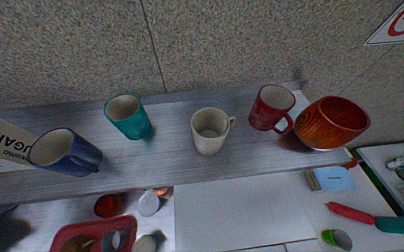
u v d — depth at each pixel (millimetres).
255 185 532
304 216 476
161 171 322
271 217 477
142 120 327
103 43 277
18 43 261
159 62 324
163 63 327
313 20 285
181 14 252
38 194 302
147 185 307
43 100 379
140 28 263
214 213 487
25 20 235
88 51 287
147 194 636
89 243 595
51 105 390
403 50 372
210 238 450
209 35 287
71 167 272
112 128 389
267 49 327
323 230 707
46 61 294
